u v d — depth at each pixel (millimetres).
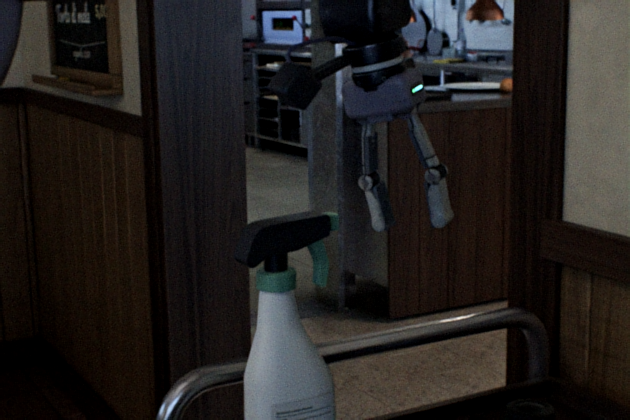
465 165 4314
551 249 1275
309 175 4729
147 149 2549
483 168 4364
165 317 2592
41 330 3813
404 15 737
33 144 3614
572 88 1241
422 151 751
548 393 1238
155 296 2617
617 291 1212
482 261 4445
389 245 4197
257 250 916
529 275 1330
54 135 3352
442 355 3866
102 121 2818
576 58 1229
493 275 4488
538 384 1228
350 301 4470
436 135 4217
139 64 2532
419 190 4224
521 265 1341
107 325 3060
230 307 2659
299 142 8658
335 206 4366
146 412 2825
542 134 1279
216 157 2571
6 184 3671
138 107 2609
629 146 1171
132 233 2764
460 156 4293
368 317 4350
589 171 1231
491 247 4457
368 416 3306
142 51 2504
